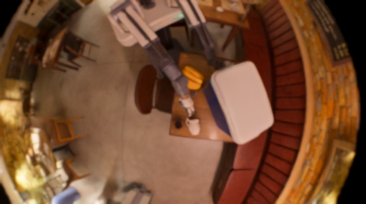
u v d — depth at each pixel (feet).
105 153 5.915
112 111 5.770
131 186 5.797
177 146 5.428
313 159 1.274
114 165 5.870
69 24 6.438
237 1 2.509
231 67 1.589
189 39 5.234
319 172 0.827
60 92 6.397
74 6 5.448
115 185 5.939
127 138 5.705
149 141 5.574
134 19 1.373
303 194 1.059
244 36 3.513
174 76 1.722
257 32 3.394
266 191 2.604
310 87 1.610
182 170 5.430
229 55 5.034
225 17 2.679
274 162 2.788
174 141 5.438
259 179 3.255
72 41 3.698
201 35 1.819
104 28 5.805
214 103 2.140
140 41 1.496
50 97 6.669
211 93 2.056
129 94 5.633
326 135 0.957
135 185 5.664
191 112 2.239
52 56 3.647
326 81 0.976
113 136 5.804
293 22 1.526
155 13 1.768
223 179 4.373
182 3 1.419
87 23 6.041
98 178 6.098
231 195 3.692
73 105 6.172
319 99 1.374
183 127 2.917
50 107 6.684
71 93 6.189
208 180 5.292
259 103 1.529
